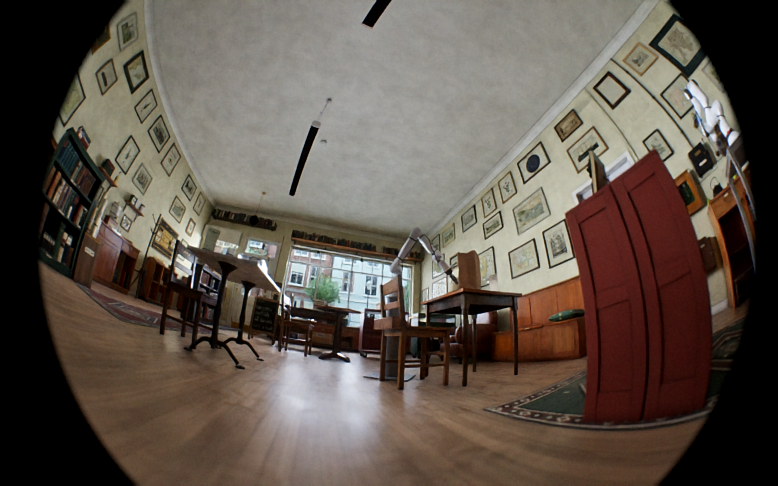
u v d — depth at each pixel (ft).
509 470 0.896
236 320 15.985
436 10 5.644
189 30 4.036
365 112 10.780
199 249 3.716
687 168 2.469
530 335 7.587
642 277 1.189
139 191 7.380
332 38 6.867
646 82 3.271
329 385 4.046
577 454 0.743
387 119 11.192
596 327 1.585
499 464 1.024
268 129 11.381
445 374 4.814
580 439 0.940
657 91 2.894
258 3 4.435
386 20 6.207
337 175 15.552
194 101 8.165
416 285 23.088
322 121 11.237
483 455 1.237
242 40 5.919
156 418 0.584
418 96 9.774
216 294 12.384
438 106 10.226
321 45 7.126
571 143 8.137
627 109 4.718
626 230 1.448
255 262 4.120
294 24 5.917
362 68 8.399
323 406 2.599
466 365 4.660
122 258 5.894
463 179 15.321
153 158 8.047
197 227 16.077
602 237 1.750
